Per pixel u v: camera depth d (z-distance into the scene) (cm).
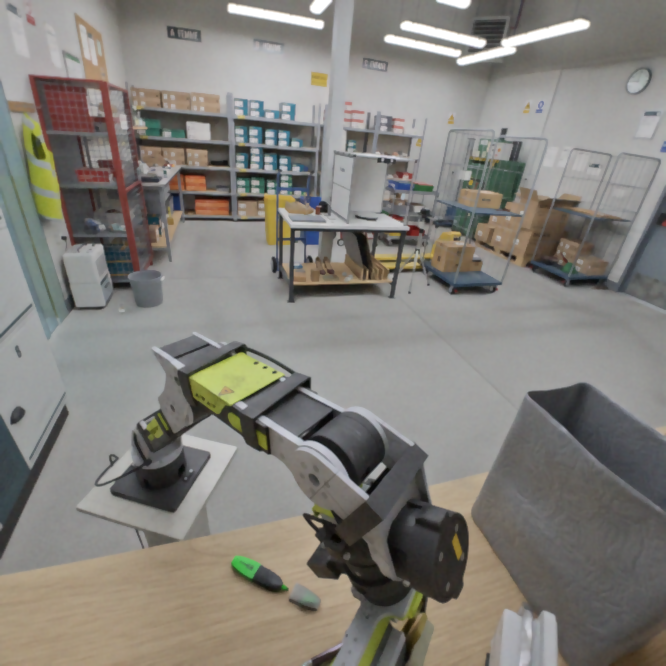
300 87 590.9
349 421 28.9
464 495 66.4
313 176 671.8
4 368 133.3
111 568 49.5
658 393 264.0
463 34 461.0
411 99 652.1
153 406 203.6
